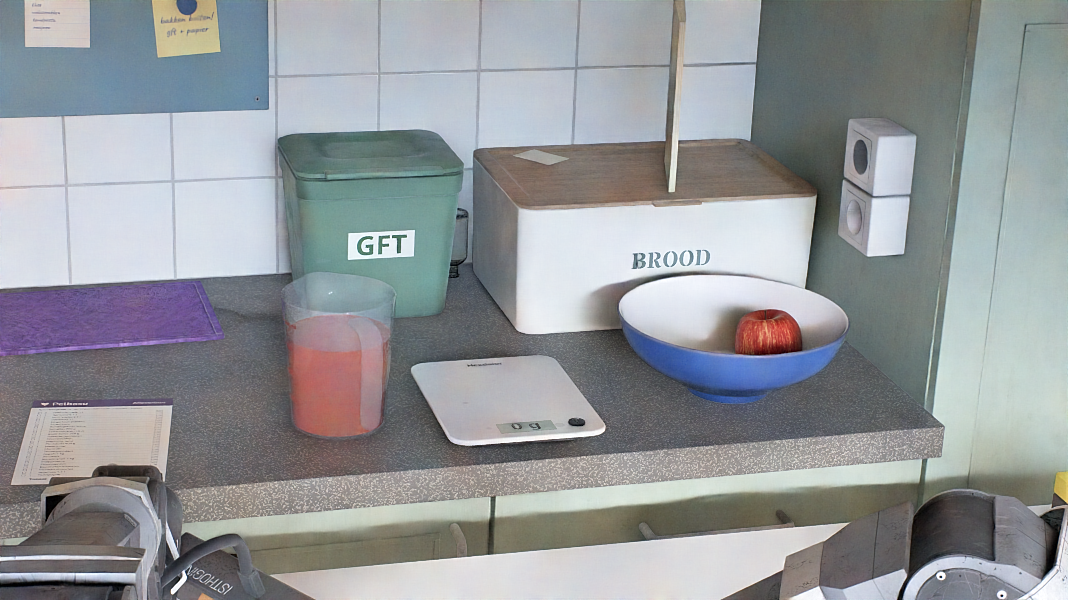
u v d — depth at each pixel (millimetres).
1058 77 2057
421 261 2343
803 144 2455
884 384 2229
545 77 2511
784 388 2206
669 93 2426
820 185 2412
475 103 2498
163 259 2457
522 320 2327
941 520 992
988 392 2170
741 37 2566
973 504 1004
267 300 2413
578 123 2545
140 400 2104
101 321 2312
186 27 2358
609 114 2553
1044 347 2170
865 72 2271
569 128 2544
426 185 2301
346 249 2310
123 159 2399
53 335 2263
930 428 2117
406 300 2360
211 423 2055
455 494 1987
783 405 2159
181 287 2434
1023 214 2103
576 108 2537
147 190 2421
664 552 1837
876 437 2102
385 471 1959
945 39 2077
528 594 1750
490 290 2448
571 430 2028
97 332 2277
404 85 2464
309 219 2285
